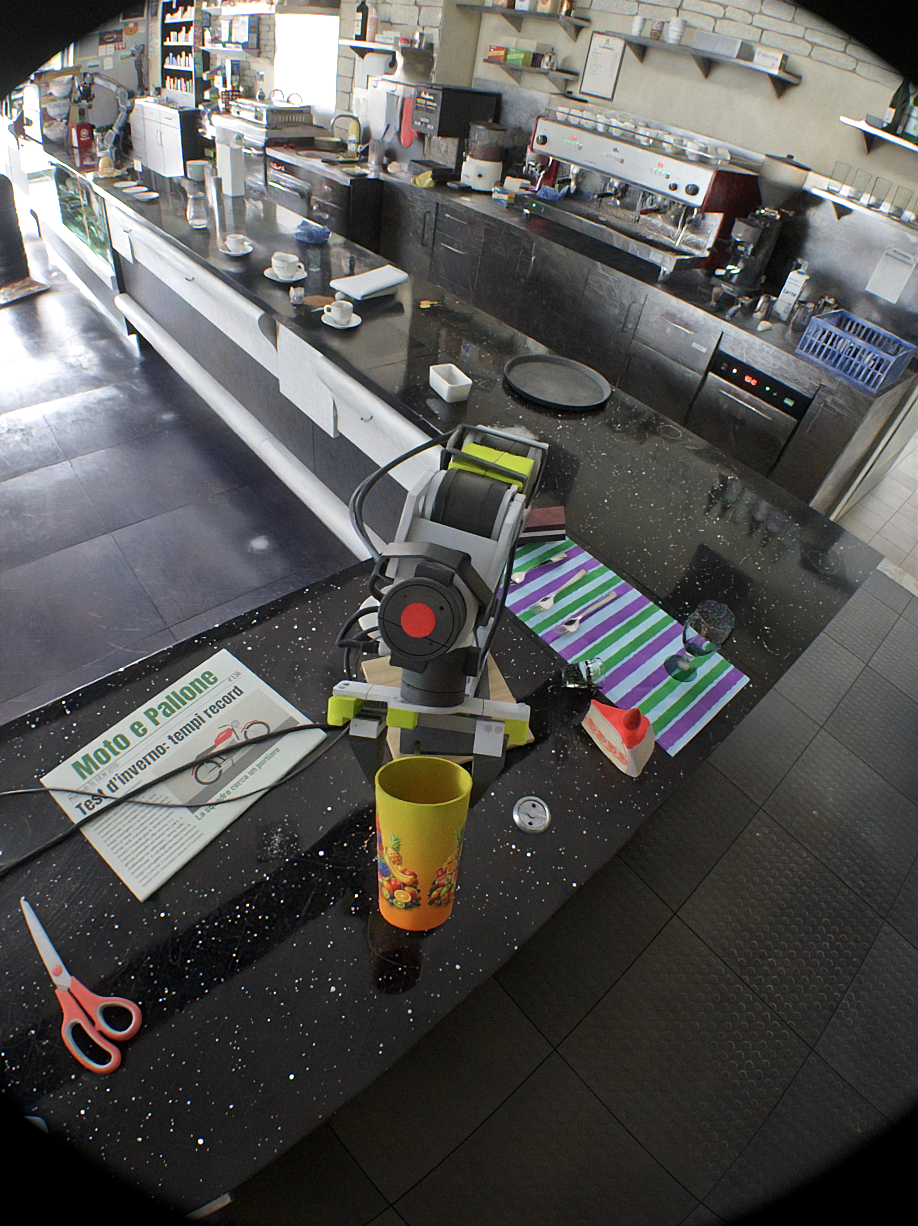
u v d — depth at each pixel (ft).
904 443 10.985
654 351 8.645
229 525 7.848
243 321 6.446
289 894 2.128
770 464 8.039
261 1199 3.335
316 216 12.301
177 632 6.531
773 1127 4.012
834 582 3.936
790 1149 3.879
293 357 6.019
